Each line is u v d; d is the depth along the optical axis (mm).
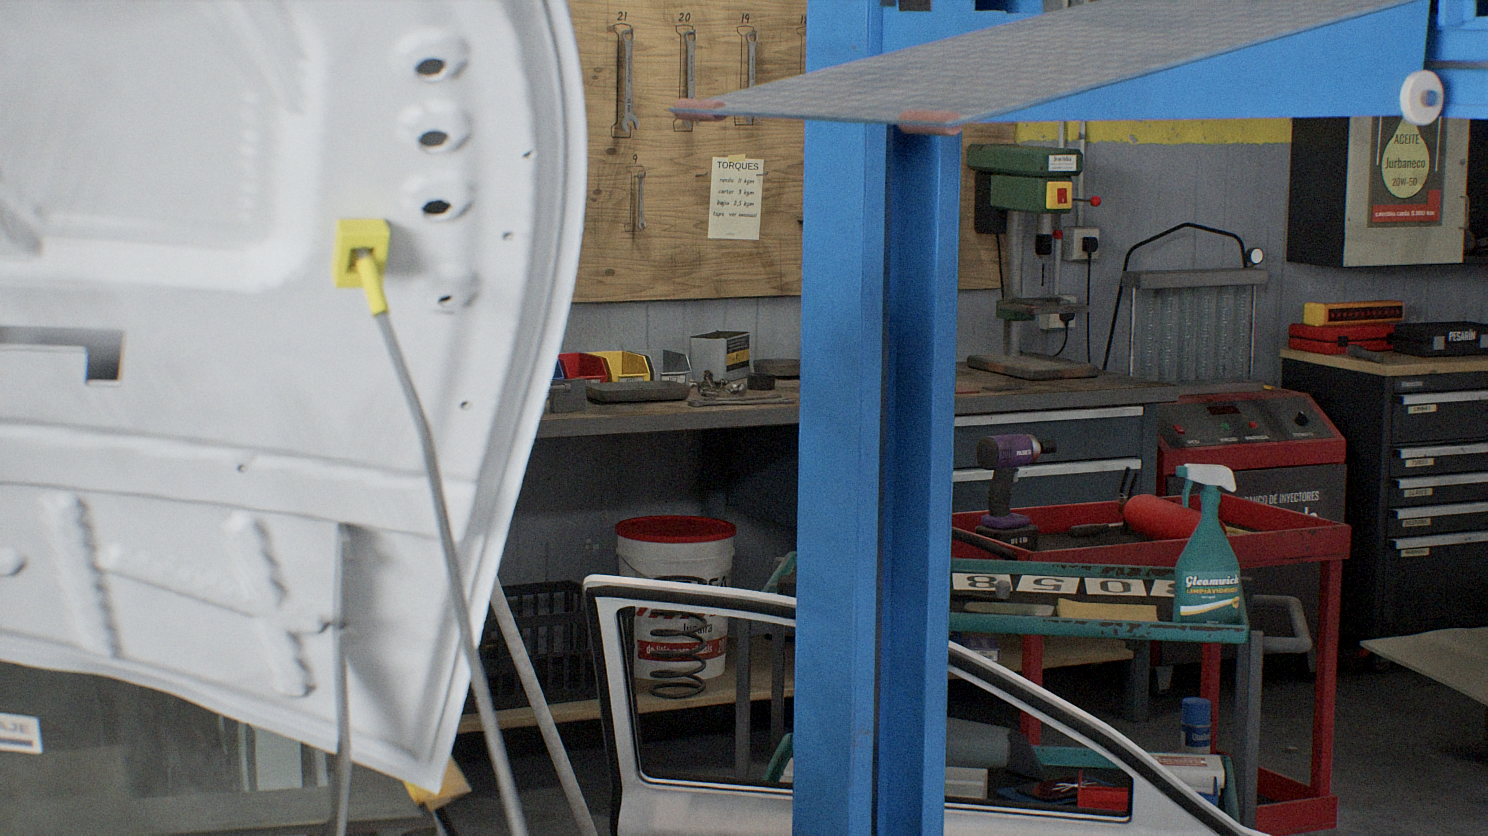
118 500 2006
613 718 4143
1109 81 2590
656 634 6632
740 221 7176
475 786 6536
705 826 4203
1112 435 7085
